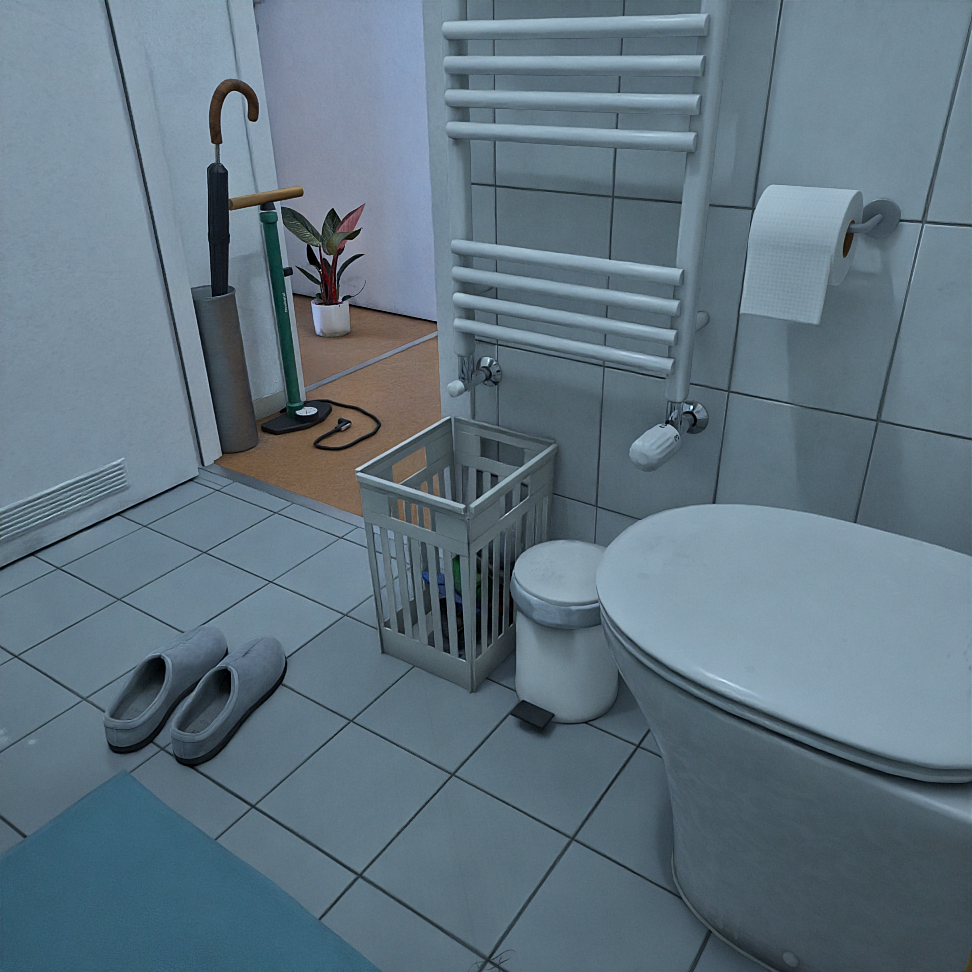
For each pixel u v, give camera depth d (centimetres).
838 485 117.9
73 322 173.3
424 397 254.8
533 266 131.5
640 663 85.8
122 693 133.8
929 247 100.3
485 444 152.0
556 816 117.9
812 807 79.0
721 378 121.3
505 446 149.5
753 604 86.2
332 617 158.8
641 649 83.1
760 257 99.0
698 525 100.5
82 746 131.2
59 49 158.5
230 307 207.2
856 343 109.1
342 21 289.9
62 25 157.9
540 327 135.3
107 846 113.6
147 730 129.8
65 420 177.3
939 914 79.1
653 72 100.6
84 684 143.6
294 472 212.0
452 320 143.2
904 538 97.9
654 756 127.3
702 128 101.1
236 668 134.9
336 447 222.5
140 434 192.8
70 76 161.2
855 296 106.9
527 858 112.0
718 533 98.7
